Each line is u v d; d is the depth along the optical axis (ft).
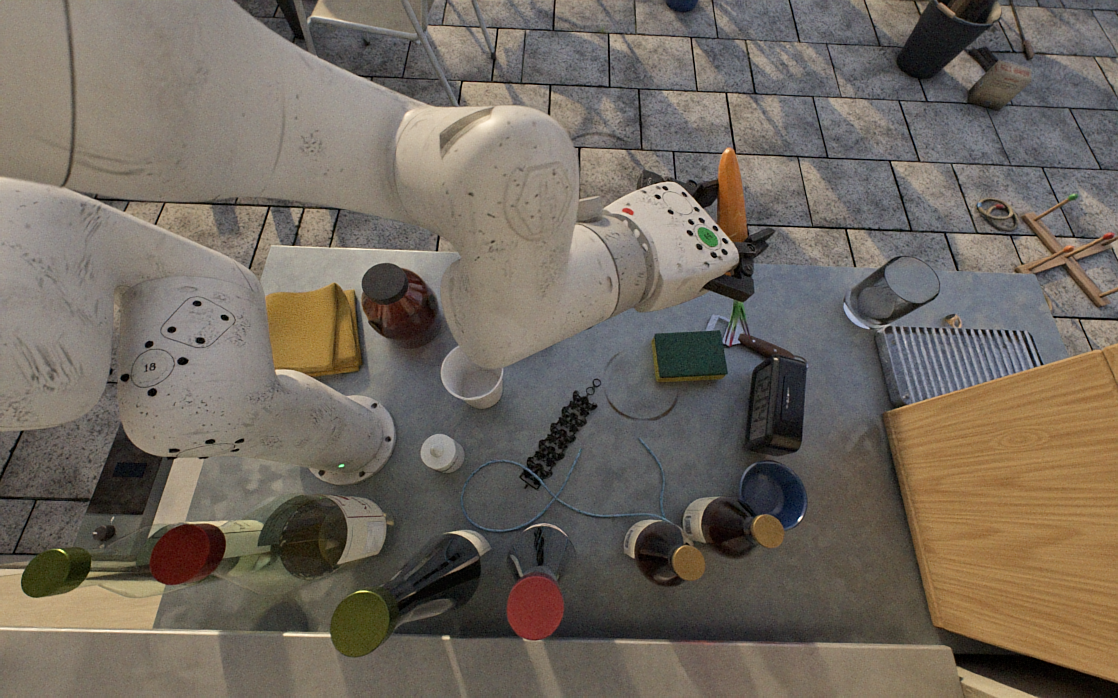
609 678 1.502
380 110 0.786
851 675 1.526
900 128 6.584
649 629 1.706
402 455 1.913
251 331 1.124
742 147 6.355
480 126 0.594
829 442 1.990
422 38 4.872
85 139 0.383
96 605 2.318
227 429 1.015
